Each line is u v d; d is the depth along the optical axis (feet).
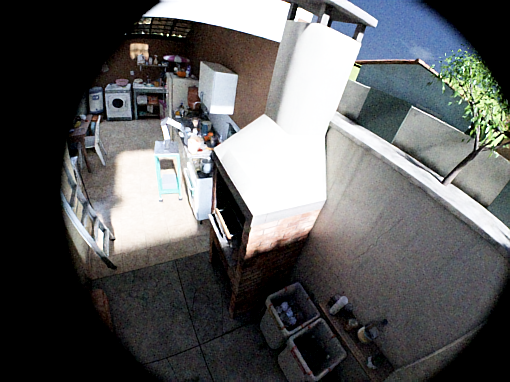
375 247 4.069
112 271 6.768
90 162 10.711
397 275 3.734
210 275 7.991
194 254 8.508
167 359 5.330
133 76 15.365
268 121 4.574
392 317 3.910
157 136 15.067
